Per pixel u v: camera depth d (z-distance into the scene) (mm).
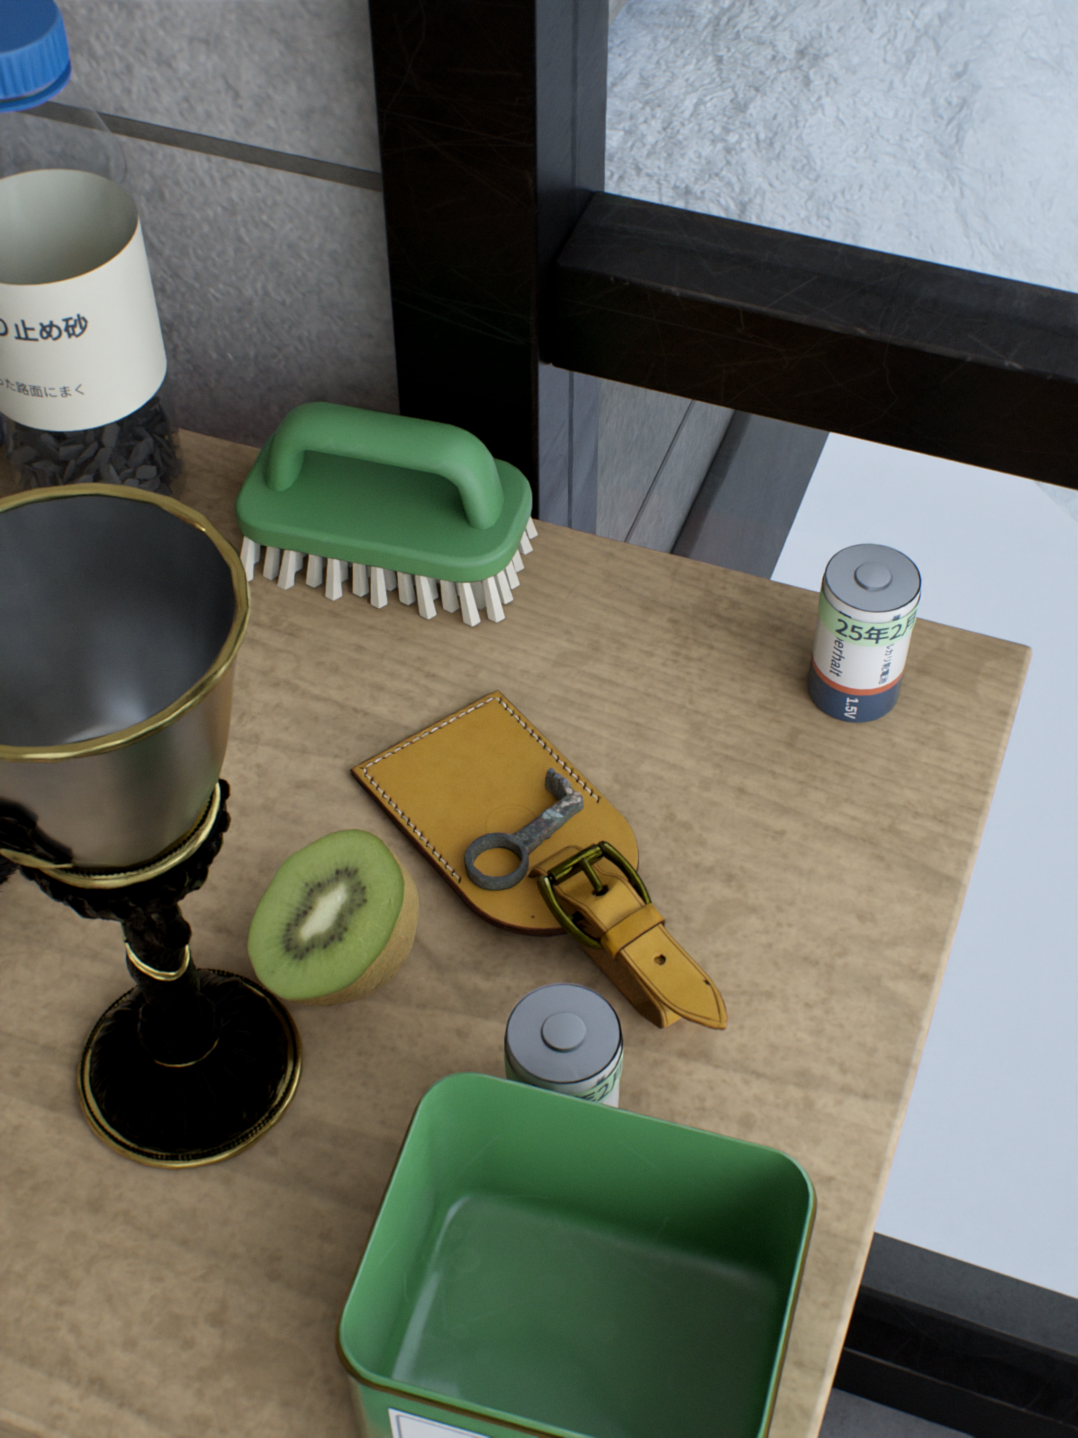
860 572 686
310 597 764
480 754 707
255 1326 575
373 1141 613
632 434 1204
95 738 440
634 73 886
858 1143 613
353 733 720
